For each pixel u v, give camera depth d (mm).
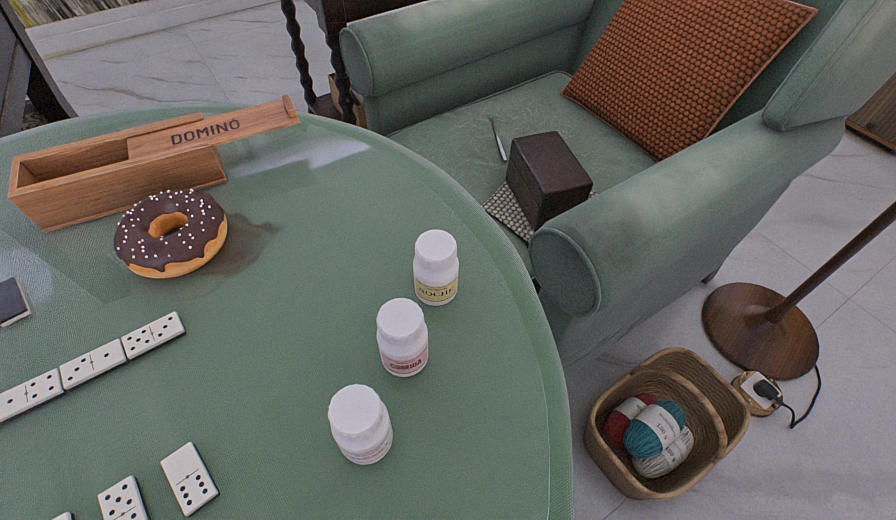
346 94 1210
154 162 485
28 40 954
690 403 1119
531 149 854
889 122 1688
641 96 975
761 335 1209
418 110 1094
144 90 1867
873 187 1629
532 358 416
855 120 1773
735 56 867
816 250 1446
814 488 1025
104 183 478
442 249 400
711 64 888
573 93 1115
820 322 1287
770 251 1439
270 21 2233
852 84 713
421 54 970
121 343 406
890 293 1353
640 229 626
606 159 1003
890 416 1128
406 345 366
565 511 340
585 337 827
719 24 878
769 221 1516
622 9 1013
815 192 1606
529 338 428
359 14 1076
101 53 2026
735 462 1055
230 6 2256
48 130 587
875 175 1668
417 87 1047
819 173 1667
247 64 2000
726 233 926
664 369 921
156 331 412
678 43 919
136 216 452
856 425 1113
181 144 505
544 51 1201
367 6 1067
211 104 628
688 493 1013
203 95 1856
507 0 1042
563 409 387
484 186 937
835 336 1261
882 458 1067
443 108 1133
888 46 671
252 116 537
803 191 1607
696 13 901
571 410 1120
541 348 421
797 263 1412
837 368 1203
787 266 1404
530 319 439
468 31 1006
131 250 427
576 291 646
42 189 454
